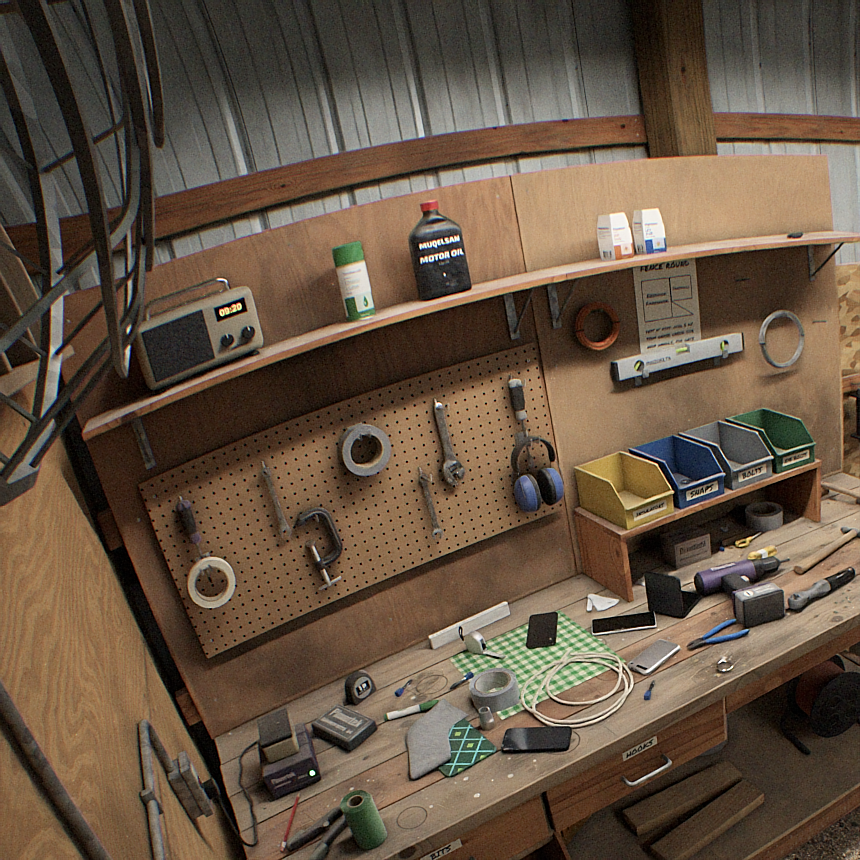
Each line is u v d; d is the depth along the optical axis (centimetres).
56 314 28.1
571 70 166.6
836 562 212.7
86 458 152.0
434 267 149.6
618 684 178.9
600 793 172.6
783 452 212.9
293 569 175.8
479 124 162.5
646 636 194.6
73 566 111.0
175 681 191.1
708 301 203.3
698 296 200.9
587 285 182.8
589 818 241.5
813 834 236.2
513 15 151.0
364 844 147.1
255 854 150.4
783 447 230.3
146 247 16.8
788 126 200.9
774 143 206.1
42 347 27.3
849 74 205.1
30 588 80.6
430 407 175.6
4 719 56.5
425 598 201.7
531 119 168.2
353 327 140.6
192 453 151.3
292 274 144.1
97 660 107.2
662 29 155.1
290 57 133.0
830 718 243.9
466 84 154.7
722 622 195.2
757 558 217.3
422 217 144.8
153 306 123.9
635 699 174.9
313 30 133.5
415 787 161.0
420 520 188.3
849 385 262.3
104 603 129.6
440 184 166.5
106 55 119.1
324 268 147.3
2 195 120.0
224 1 124.0
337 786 164.4
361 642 197.2
